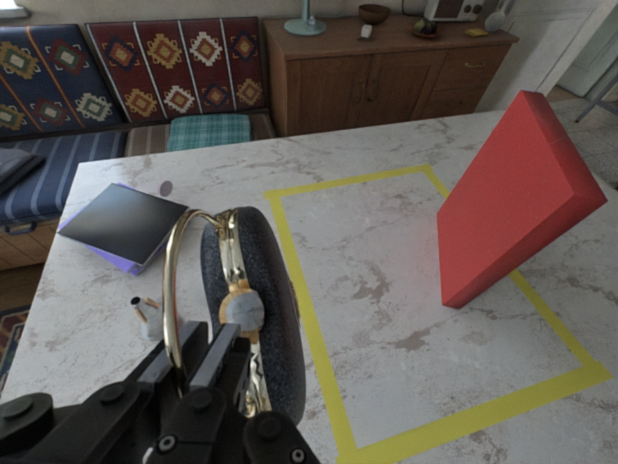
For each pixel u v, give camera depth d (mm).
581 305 577
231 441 64
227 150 857
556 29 1730
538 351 515
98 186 737
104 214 629
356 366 486
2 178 1116
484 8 1705
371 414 443
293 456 56
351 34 1335
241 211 194
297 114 1396
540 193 358
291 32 1307
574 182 318
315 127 1497
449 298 539
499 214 438
